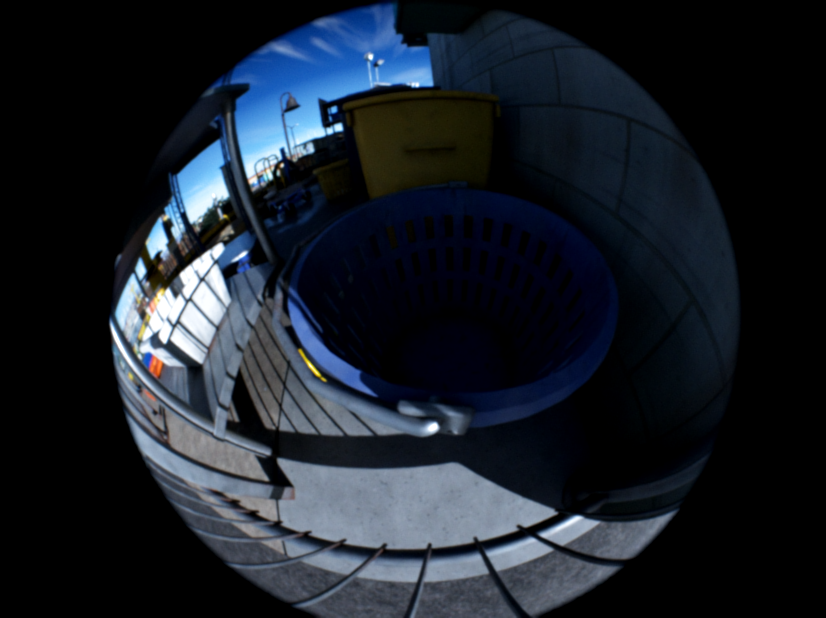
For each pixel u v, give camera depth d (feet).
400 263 2.451
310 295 0.820
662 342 0.547
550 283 1.182
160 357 0.735
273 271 1.664
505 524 0.860
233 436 0.808
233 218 7.572
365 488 1.125
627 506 0.410
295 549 0.614
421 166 1.603
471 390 1.564
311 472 1.172
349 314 1.237
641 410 0.649
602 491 0.540
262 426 1.390
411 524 0.936
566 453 1.127
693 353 0.309
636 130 0.261
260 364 1.853
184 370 0.915
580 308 0.839
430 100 1.084
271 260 1.697
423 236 1.543
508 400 0.399
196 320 0.925
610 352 0.994
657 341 0.586
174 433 0.923
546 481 1.022
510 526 0.839
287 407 1.542
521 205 1.171
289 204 5.274
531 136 1.222
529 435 1.293
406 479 1.177
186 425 1.128
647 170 0.367
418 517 0.974
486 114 1.192
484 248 1.547
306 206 5.727
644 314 0.684
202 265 0.924
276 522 0.576
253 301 1.379
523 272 1.410
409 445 1.349
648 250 0.579
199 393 0.798
